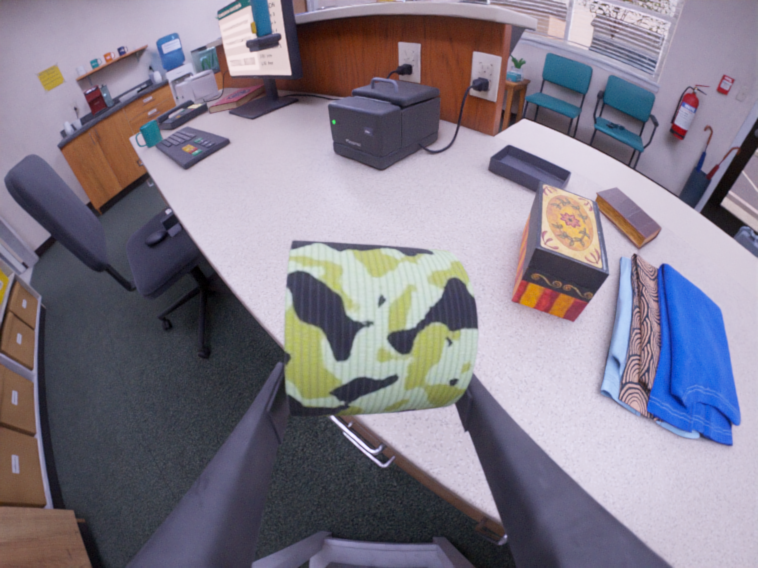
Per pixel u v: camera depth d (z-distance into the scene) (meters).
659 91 1.349
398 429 0.259
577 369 0.282
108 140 1.692
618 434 0.226
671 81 1.218
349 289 0.072
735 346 0.255
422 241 0.412
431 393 0.079
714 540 0.115
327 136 0.655
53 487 0.564
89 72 1.317
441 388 0.079
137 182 2.221
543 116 2.333
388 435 0.255
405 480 0.820
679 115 1.267
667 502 0.161
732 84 0.851
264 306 0.352
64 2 0.847
